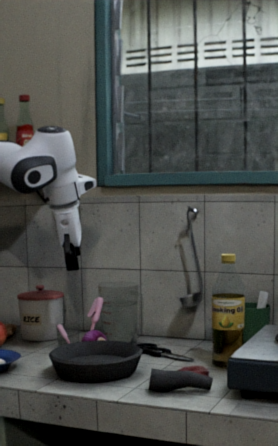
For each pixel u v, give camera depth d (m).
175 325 1.811
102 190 1.805
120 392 1.319
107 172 1.792
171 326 1.816
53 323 1.798
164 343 1.754
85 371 1.363
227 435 1.189
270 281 1.676
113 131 1.795
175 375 1.301
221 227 1.693
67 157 1.346
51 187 1.381
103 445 1.779
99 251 1.848
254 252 1.674
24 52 1.796
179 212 1.727
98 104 1.753
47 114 1.815
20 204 1.914
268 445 1.162
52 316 1.791
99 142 1.780
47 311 1.778
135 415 1.255
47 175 1.323
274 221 1.634
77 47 1.729
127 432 1.272
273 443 1.157
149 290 1.816
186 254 1.748
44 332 1.790
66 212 1.424
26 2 1.754
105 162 1.787
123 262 1.827
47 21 1.744
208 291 1.749
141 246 1.794
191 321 1.789
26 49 1.791
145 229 1.777
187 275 1.762
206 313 1.766
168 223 1.747
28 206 1.905
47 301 1.771
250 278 1.695
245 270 1.695
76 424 1.315
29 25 1.768
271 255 1.659
